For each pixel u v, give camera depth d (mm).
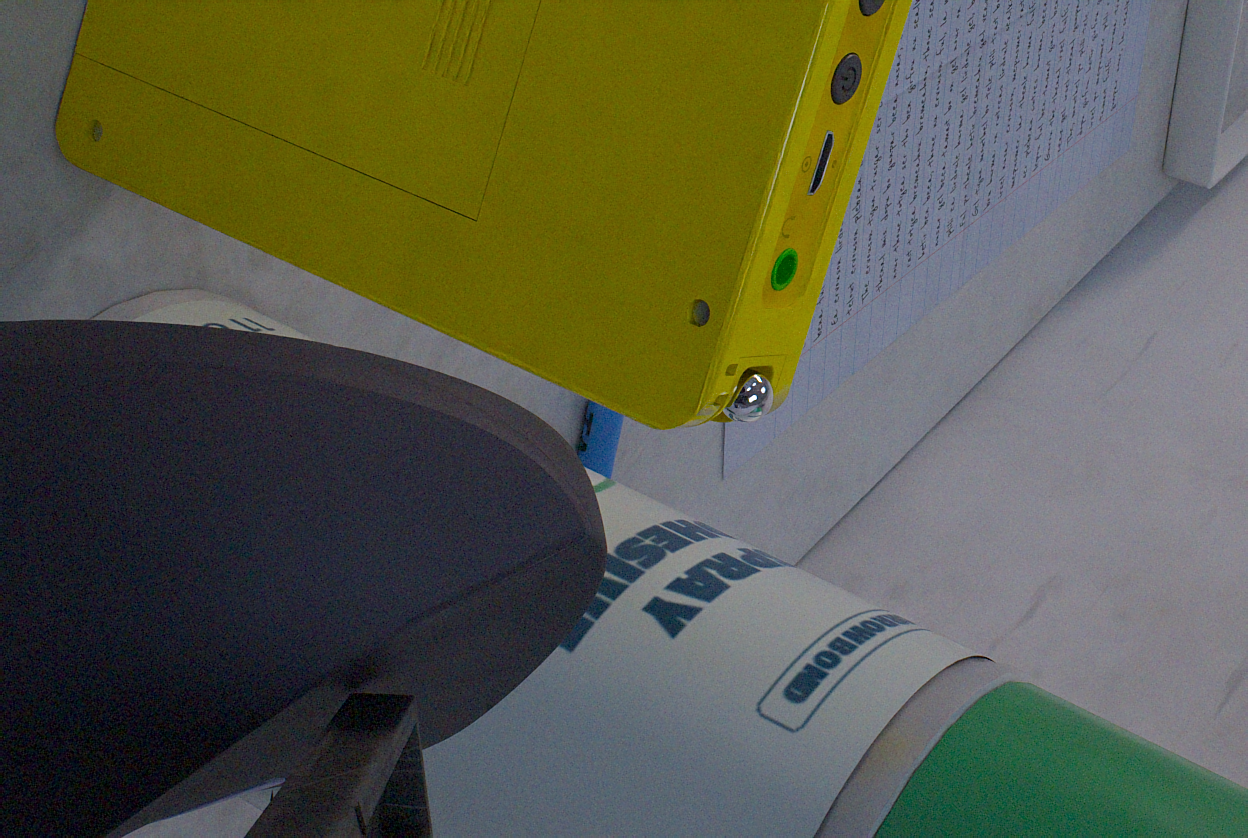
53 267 297
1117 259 713
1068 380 652
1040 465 615
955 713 247
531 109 251
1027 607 562
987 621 557
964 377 626
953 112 552
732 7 238
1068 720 253
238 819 381
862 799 237
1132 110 675
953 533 587
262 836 97
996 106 576
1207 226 734
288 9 269
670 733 246
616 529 273
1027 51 582
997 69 568
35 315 298
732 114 238
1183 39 695
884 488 602
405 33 260
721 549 275
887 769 239
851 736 243
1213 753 520
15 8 276
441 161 257
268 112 270
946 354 607
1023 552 581
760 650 254
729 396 244
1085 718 255
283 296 343
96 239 303
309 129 267
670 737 246
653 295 242
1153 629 557
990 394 644
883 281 549
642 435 465
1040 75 596
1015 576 573
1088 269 692
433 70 258
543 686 253
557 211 249
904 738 242
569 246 248
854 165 252
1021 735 246
